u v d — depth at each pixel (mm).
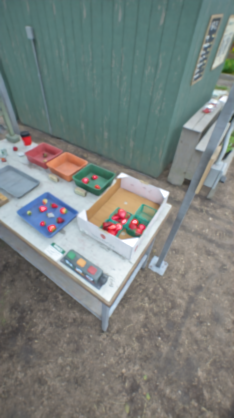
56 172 1415
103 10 1935
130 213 1115
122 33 1950
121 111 2466
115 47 2062
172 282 1774
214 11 1815
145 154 2642
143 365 1363
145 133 2457
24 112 3655
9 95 3674
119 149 2854
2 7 2600
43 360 1367
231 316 1595
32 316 1553
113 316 1568
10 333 1472
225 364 1385
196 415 1220
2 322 1519
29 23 2499
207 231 2192
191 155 2343
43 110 3314
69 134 3292
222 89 6107
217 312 1613
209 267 1888
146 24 1799
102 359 1377
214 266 1896
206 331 1515
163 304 1641
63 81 2715
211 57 2422
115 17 1908
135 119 2421
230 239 2125
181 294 1702
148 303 1644
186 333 1502
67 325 1516
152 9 1716
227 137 888
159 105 2149
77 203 1253
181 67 1830
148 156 2633
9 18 2633
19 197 1259
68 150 3307
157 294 1697
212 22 1864
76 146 3399
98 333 1483
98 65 2286
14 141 1743
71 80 2628
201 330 1519
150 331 1502
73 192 1324
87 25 2100
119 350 1414
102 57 2203
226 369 1368
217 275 1833
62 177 1409
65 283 1456
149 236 1090
